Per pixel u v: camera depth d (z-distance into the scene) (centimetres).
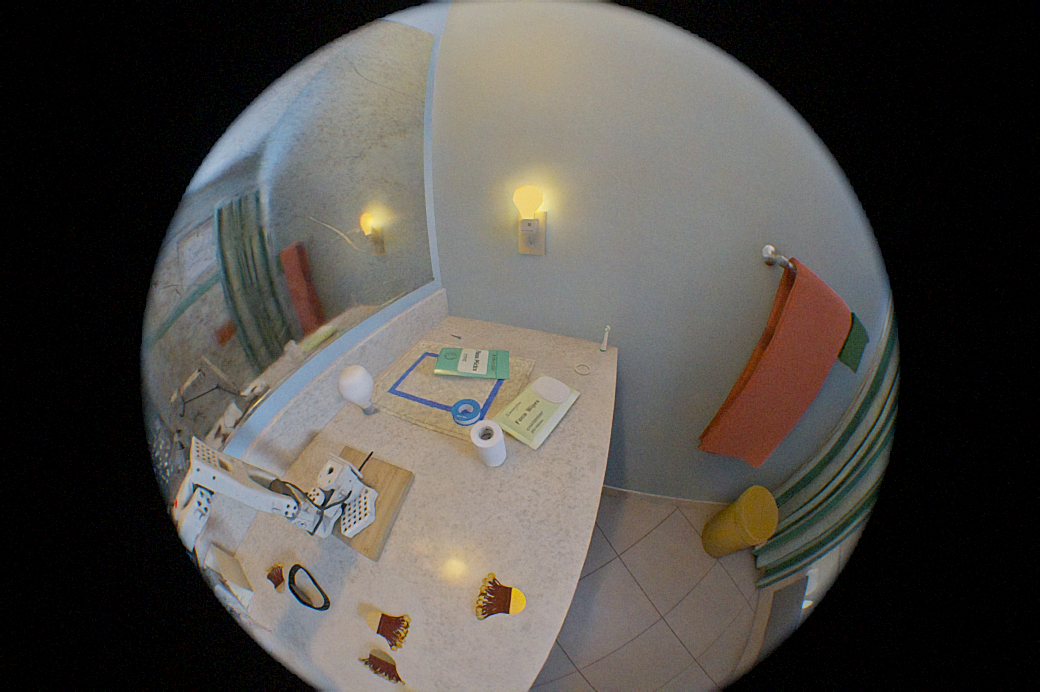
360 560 20.7
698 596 53.1
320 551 19.5
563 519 28.7
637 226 42.8
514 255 57.9
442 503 30.2
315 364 36.4
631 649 40.3
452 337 66.2
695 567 67.4
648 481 94.3
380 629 12.7
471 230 57.1
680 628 41.5
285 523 20.5
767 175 17.6
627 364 65.0
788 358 32.4
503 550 25.2
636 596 63.9
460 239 59.7
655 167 32.4
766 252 29.6
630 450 85.8
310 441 35.0
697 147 24.2
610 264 50.8
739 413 46.8
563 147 36.7
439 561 23.2
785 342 31.1
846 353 17.6
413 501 29.9
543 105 30.0
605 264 51.3
